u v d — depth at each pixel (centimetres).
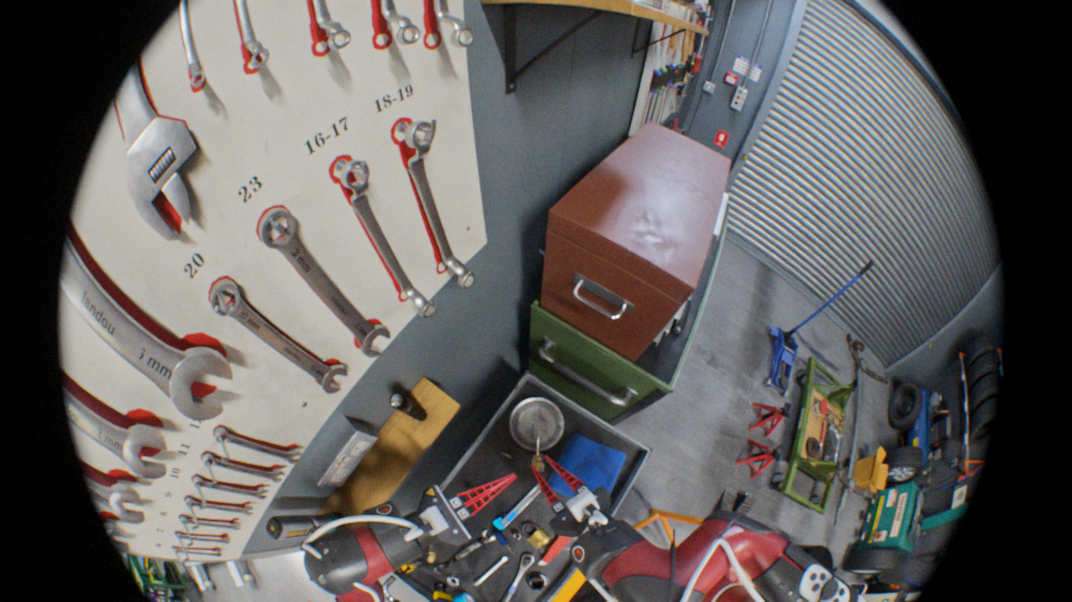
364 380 47.4
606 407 111.7
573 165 75.5
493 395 135.7
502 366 122.6
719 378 174.3
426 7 16.2
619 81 66.7
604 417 122.7
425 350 61.9
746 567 22.6
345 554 25.2
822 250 173.5
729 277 216.8
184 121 5.8
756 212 201.9
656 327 61.3
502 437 79.9
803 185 151.9
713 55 127.7
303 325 27.5
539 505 70.9
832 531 105.2
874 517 84.7
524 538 66.2
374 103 20.7
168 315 11.0
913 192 63.3
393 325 43.4
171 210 8.5
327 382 32.5
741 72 124.5
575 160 74.7
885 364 163.6
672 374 77.3
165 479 10.0
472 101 34.1
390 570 28.3
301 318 26.9
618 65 60.0
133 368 7.3
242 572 82.2
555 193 76.2
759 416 153.6
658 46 65.4
